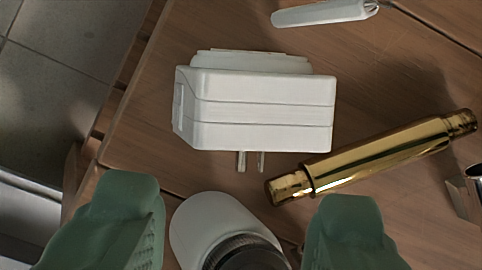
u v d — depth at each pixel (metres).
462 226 0.427
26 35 1.063
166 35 0.354
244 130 0.297
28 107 1.081
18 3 1.052
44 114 1.090
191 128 0.300
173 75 0.358
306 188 0.367
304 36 0.376
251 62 0.298
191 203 0.351
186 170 0.369
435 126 0.383
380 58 0.392
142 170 0.361
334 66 0.384
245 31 0.366
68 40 1.083
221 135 0.294
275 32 0.371
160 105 0.359
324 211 0.153
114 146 0.355
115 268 0.127
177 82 0.344
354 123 0.393
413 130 0.381
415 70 0.399
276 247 0.306
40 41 1.071
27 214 0.961
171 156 0.365
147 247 0.150
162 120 0.360
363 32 0.386
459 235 0.427
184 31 0.356
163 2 0.961
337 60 0.384
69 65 1.089
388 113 0.399
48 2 1.065
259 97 0.296
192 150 0.368
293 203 0.390
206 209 0.330
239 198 0.380
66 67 1.088
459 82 0.409
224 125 0.294
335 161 0.369
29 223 0.964
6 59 1.060
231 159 0.375
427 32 0.398
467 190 0.390
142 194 0.148
